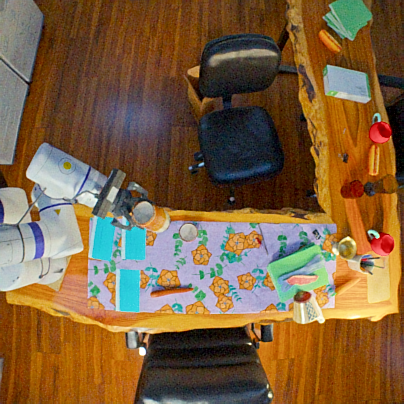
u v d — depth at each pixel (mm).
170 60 1978
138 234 1048
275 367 1744
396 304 1090
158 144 1885
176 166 1874
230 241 1072
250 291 1052
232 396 808
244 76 1197
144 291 1023
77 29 1966
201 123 1453
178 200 1846
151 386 820
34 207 1031
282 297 1022
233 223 1081
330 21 1240
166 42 1999
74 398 1612
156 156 1873
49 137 1835
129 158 1858
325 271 1047
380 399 1760
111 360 1671
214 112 1465
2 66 1497
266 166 1451
